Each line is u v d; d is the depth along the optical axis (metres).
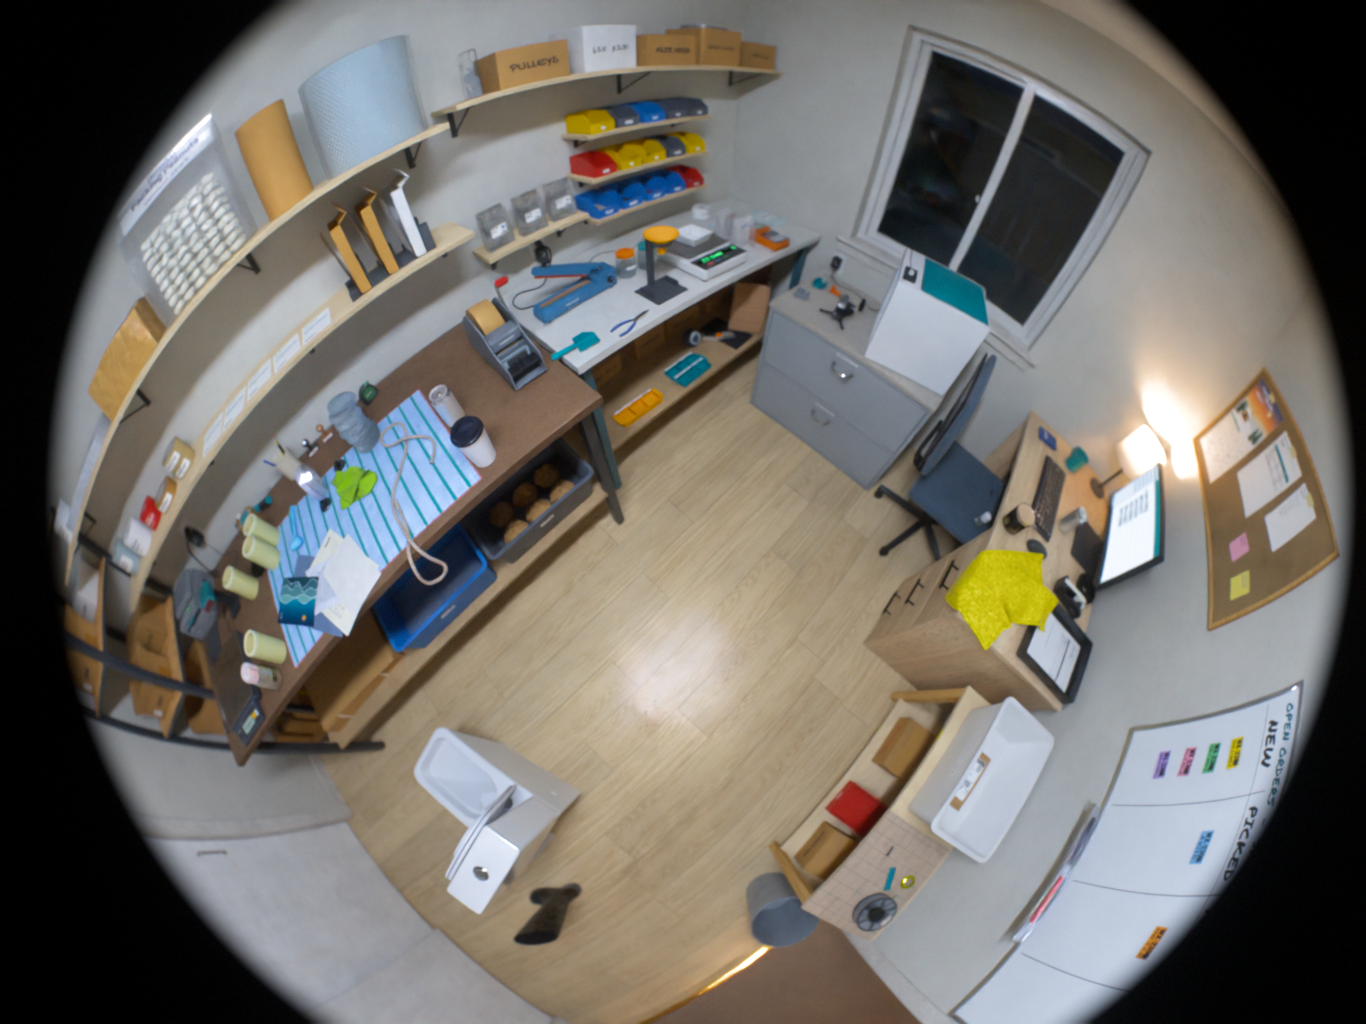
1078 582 0.993
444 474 0.922
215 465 0.614
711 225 1.560
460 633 1.563
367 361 1.009
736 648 1.618
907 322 1.237
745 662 1.591
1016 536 1.097
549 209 1.100
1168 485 0.808
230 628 0.617
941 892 0.633
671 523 1.875
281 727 0.924
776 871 1.147
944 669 1.240
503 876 0.606
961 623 1.002
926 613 1.226
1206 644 0.364
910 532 1.772
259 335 0.595
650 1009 0.701
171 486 0.400
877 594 1.745
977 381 1.129
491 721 1.395
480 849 0.635
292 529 0.807
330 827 0.844
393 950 0.472
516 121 0.803
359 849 0.891
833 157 1.272
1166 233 0.437
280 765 0.814
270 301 0.572
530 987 0.696
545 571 1.733
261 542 0.687
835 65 0.886
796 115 1.197
